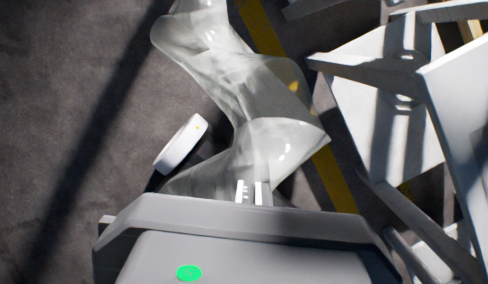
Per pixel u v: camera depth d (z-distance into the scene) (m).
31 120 1.175
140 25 1.126
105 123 1.193
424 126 1.069
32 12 1.094
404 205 0.939
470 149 0.449
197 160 1.020
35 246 1.283
